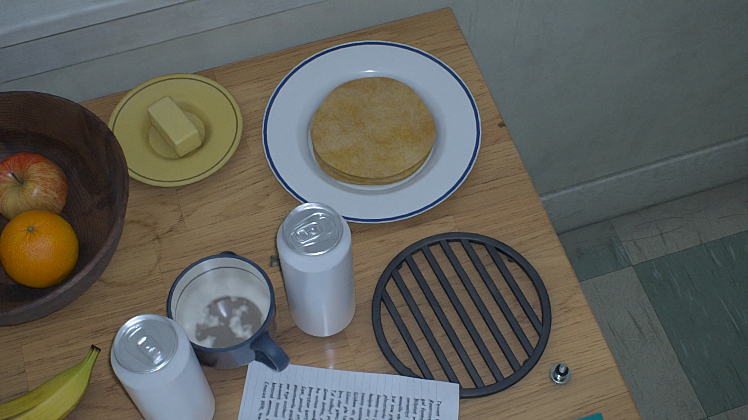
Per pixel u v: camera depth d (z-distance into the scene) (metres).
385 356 1.003
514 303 1.041
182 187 1.111
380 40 1.178
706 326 1.834
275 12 1.155
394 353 1.015
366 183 1.101
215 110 1.142
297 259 0.887
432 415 0.982
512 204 1.097
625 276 1.884
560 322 1.030
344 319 1.003
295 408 0.988
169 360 0.831
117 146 1.016
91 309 1.041
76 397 0.966
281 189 1.109
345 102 1.148
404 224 1.086
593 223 1.934
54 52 1.098
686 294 1.865
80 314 1.039
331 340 1.023
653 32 1.471
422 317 1.021
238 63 1.193
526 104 1.529
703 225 1.935
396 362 0.998
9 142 1.087
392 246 1.074
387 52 1.173
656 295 1.864
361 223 1.087
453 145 1.113
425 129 1.129
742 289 1.869
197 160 1.109
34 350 1.020
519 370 0.993
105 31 1.095
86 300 1.046
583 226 1.931
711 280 1.878
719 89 1.680
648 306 1.854
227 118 1.135
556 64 1.462
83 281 0.963
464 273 1.045
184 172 1.101
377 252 1.070
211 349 0.943
